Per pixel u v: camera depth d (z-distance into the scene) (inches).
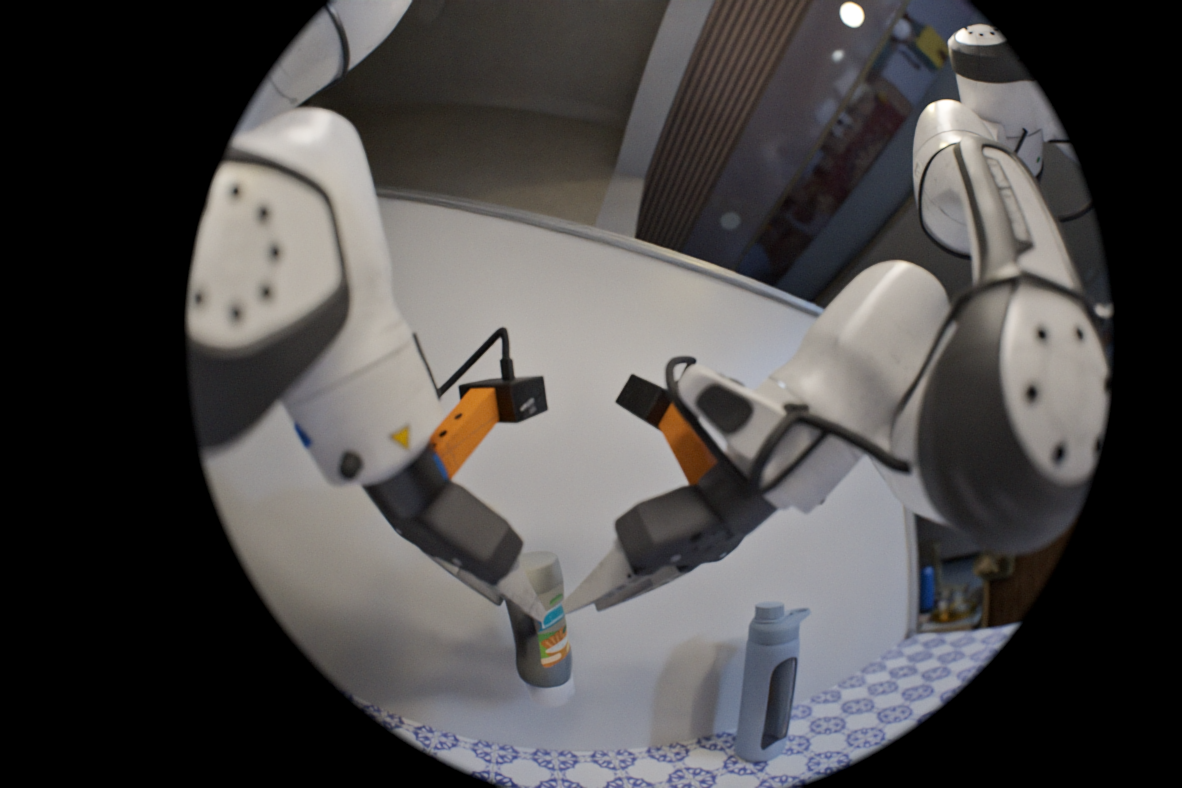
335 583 6.61
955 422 2.52
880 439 5.64
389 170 28.18
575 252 23.52
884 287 6.08
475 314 17.76
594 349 19.50
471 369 15.91
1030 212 2.35
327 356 3.06
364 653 5.15
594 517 14.13
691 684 9.87
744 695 8.01
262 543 4.78
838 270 80.67
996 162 3.11
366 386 3.73
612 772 4.46
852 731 4.69
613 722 7.59
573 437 16.09
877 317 5.85
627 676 9.58
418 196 20.42
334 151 2.75
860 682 9.39
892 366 5.48
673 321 23.06
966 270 65.00
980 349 2.41
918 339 5.42
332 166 2.77
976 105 5.16
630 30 37.15
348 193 3.24
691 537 6.00
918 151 7.27
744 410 6.32
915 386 4.60
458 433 6.93
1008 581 12.54
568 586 11.73
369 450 3.68
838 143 45.07
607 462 15.98
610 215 34.46
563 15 33.93
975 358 2.45
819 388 6.11
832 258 77.38
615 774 4.33
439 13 27.53
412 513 4.68
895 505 20.85
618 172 41.12
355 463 3.34
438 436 6.74
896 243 64.58
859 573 16.17
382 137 31.94
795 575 15.15
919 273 5.74
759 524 6.62
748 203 60.41
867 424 5.71
